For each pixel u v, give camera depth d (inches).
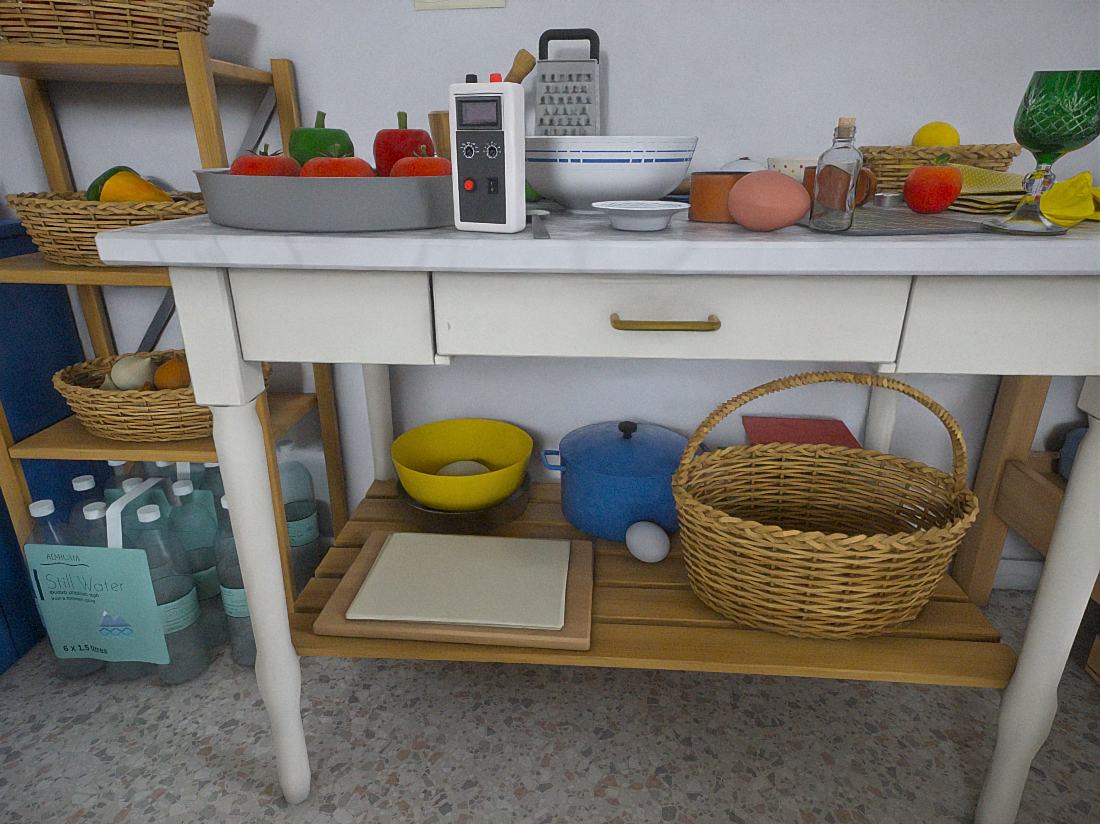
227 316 28.62
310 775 39.72
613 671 48.77
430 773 41.00
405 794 39.73
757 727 44.29
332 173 27.44
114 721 44.95
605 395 54.48
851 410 53.82
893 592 36.24
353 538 46.58
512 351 28.57
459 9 45.35
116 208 40.10
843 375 36.40
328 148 32.92
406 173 30.10
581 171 32.14
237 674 48.63
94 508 44.55
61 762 42.17
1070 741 43.87
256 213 26.98
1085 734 44.41
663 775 40.92
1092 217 29.87
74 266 42.28
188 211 41.33
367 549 43.88
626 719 44.77
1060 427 53.41
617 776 40.83
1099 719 45.57
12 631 49.68
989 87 45.40
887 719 45.09
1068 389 52.31
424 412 55.89
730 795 39.76
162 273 40.54
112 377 47.79
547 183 33.55
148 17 39.88
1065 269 24.59
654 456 45.84
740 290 27.14
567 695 46.66
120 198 40.39
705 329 26.32
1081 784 41.05
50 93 48.74
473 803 39.19
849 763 41.91
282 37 46.56
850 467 43.60
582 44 45.67
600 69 46.13
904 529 42.37
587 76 43.56
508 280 27.50
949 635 38.05
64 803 39.64
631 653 36.13
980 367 28.07
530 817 38.40
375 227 27.27
